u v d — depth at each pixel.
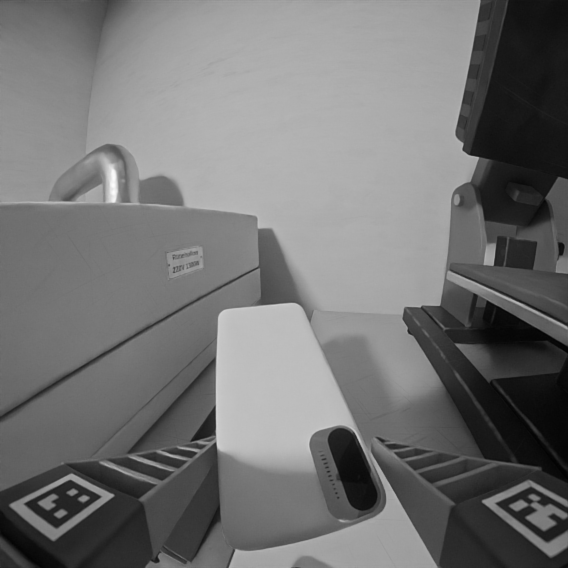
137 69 0.480
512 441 0.094
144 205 0.167
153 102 0.506
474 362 0.264
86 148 0.621
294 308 0.168
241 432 0.083
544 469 0.063
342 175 0.459
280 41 0.379
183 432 0.185
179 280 0.225
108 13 0.414
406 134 0.391
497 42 0.074
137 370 0.163
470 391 0.162
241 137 0.486
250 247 0.430
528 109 0.101
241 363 0.119
